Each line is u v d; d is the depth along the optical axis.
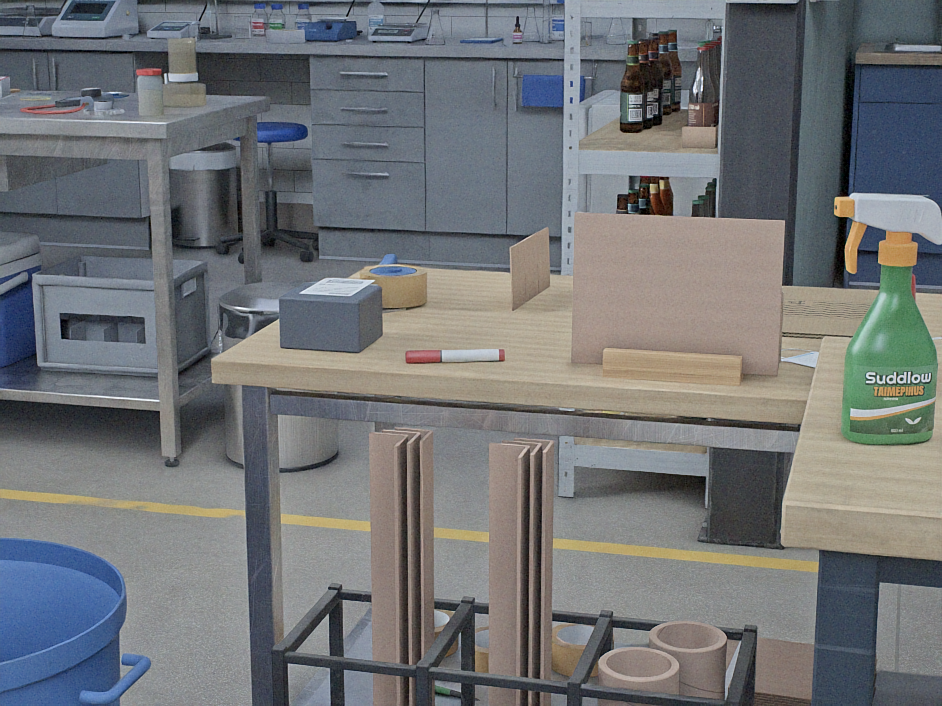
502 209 6.871
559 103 6.617
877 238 6.516
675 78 4.703
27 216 7.505
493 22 7.289
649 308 2.201
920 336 1.496
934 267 6.551
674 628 2.067
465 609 2.131
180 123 4.195
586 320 2.226
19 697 1.756
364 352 2.349
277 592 2.424
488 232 6.910
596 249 2.203
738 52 3.552
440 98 6.827
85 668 1.824
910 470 1.444
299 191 7.702
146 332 4.535
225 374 2.312
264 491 2.373
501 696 2.099
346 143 6.929
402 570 2.068
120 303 4.532
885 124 6.408
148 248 7.390
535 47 6.680
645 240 2.184
